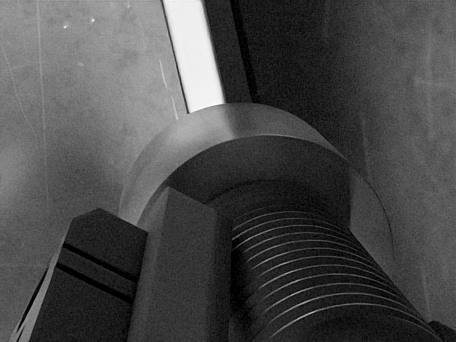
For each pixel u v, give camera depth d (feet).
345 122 4.032
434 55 3.973
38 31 1.206
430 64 3.983
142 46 1.218
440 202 4.149
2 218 1.270
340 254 0.363
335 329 0.304
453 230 4.187
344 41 3.940
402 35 3.944
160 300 0.304
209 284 0.327
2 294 1.299
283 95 3.988
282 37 3.923
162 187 0.438
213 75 1.232
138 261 0.350
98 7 1.202
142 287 0.325
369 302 0.322
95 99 1.233
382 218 0.453
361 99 4.009
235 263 0.374
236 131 0.448
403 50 3.961
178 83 1.233
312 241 0.369
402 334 0.307
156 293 0.306
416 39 3.952
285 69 3.959
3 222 1.271
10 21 1.201
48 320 0.295
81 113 1.237
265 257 0.367
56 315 0.299
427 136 4.066
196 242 0.348
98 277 0.329
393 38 3.946
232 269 0.374
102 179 1.262
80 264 0.330
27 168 1.253
